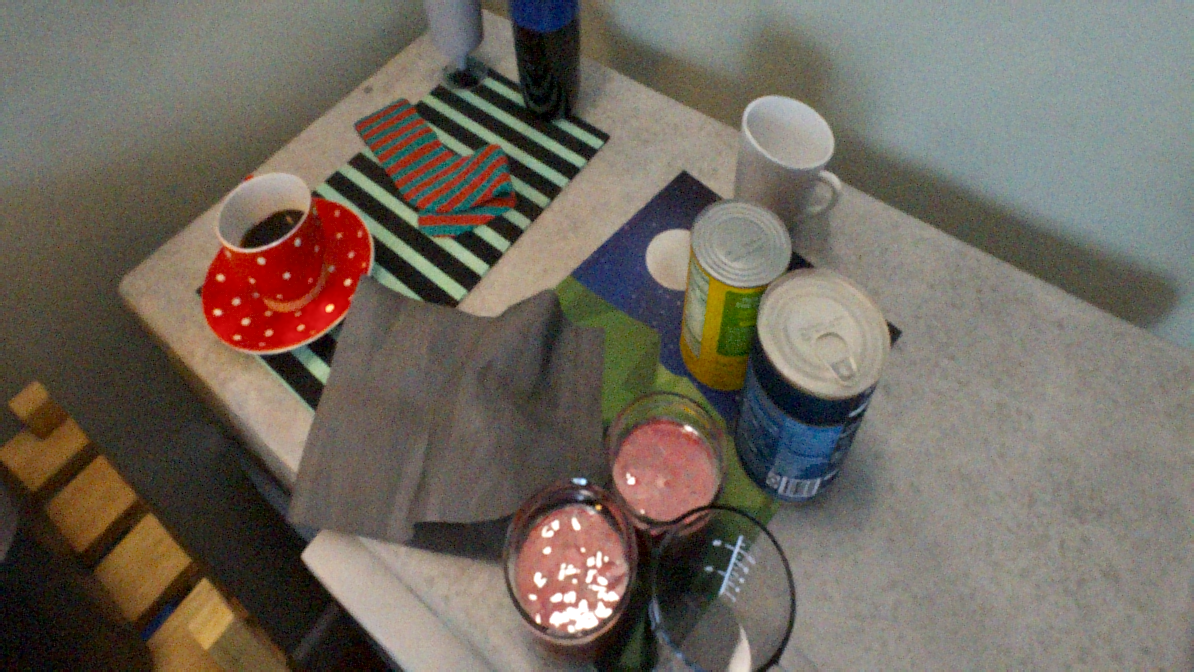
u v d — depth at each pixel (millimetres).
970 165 697
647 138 720
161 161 680
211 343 586
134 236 684
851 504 492
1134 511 483
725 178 684
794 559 471
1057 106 618
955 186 719
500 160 673
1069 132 623
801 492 480
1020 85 628
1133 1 544
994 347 564
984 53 632
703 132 723
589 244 639
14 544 374
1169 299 647
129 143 648
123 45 614
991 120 660
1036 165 657
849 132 763
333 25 793
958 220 738
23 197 591
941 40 649
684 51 844
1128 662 429
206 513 896
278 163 713
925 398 539
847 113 752
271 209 593
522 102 753
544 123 732
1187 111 561
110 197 651
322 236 575
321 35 784
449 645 465
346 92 844
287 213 595
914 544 475
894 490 497
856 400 411
